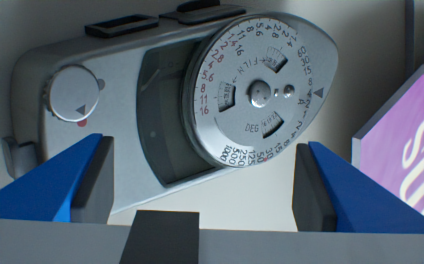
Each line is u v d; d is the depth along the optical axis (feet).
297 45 0.564
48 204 0.291
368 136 0.606
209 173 0.551
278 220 0.712
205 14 0.540
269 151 0.577
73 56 0.474
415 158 0.719
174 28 0.521
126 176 0.514
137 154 0.515
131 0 0.570
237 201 0.678
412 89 0.655
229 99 0.544
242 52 0.537
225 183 0.665
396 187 0.710
